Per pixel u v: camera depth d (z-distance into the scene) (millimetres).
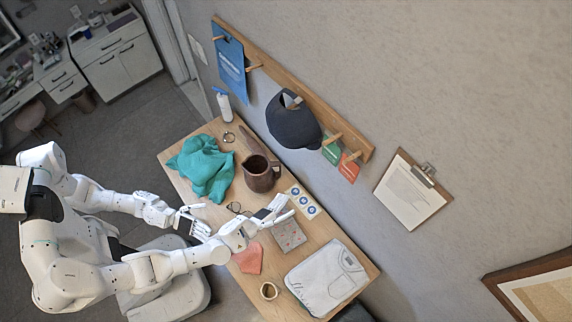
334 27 518
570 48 207
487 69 314
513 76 287
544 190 322
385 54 456
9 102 1819
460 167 454
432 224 618
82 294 539
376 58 480
